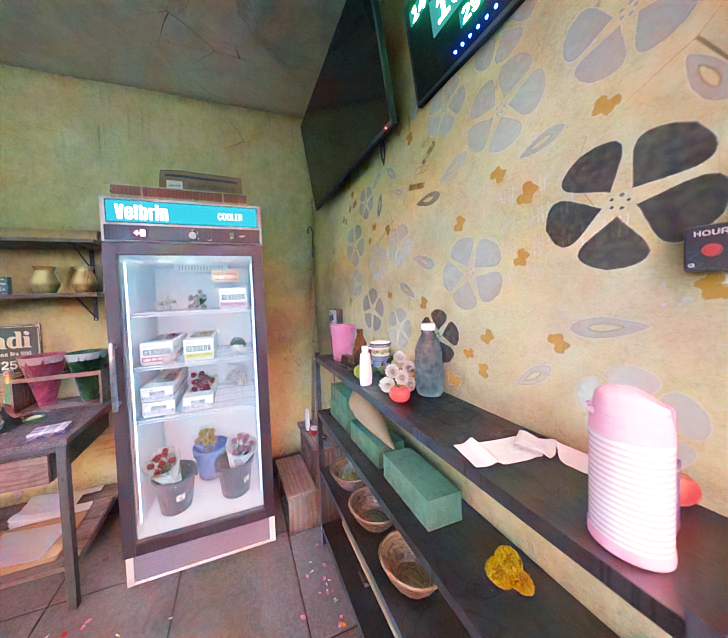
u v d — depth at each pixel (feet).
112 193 4.041
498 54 2.081
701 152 1.207
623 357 1.488
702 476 1.250
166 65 5.283
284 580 4.292
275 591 4.136
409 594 2.615
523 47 1.908
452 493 2.338
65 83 5.416
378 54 3.048
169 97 6.005
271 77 5.666
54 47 4.828
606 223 1.529
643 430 0.953
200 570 4.504
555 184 1.761
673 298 1.307
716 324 1.193
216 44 4.890
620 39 1.436
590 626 1.592
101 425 5.297
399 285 3.503
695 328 1.249
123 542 4.053
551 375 1.838
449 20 2.370
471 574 1.910
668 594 0.891
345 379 3.410
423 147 2.943
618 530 1.008
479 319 2.365
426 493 2.349
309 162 5.810
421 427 2.062
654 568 0.954
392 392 2.512
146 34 4.659
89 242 4.924
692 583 0.921
